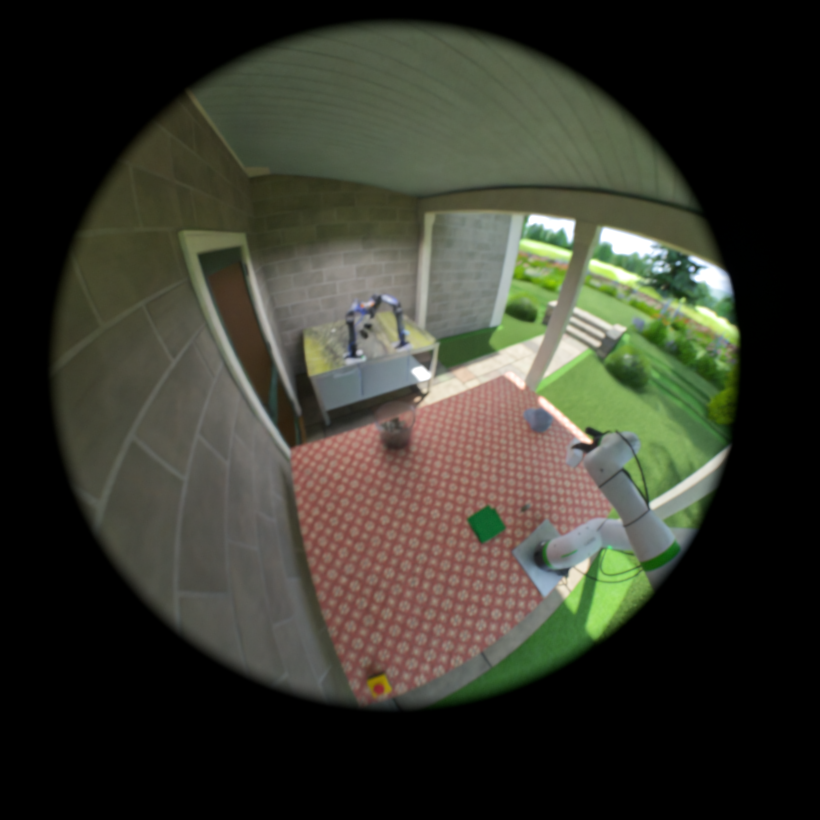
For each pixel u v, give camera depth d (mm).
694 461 1123
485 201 1452
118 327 209
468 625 412
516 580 528
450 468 1024
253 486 658
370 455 1097
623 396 2456
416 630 416
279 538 646
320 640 393
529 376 1644
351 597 522
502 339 3915
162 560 148
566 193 842
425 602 509
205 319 618
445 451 1114
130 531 122
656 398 2279
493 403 1412
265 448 944
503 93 337
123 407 201
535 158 695
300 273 2265
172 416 347
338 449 1121
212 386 598
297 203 1779
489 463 1031
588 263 967
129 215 194
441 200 1927
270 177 1481
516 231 3240
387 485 954
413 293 3143
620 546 338
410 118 641
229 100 344
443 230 2707
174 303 420
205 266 640
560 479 884
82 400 114
